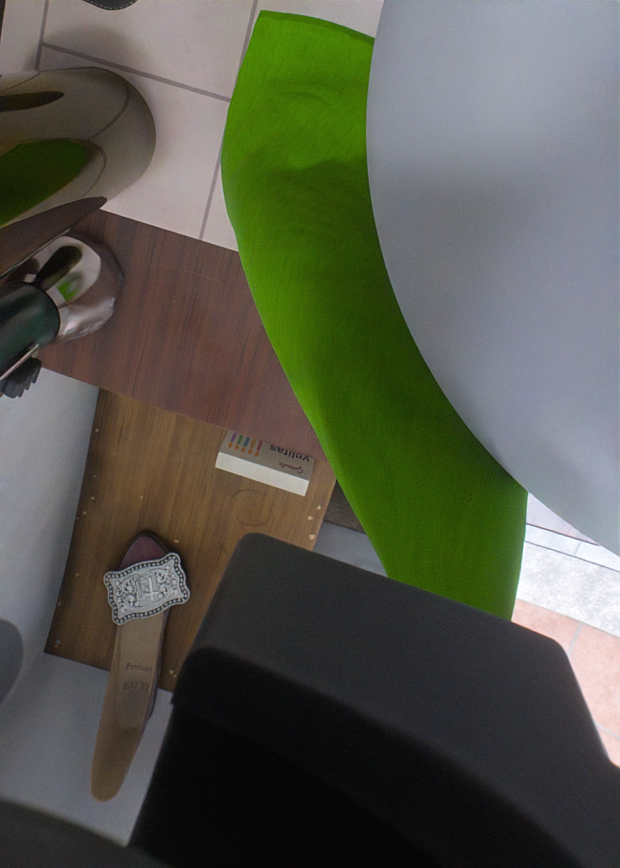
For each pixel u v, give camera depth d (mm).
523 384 103
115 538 831
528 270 97
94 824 806
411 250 106
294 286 208
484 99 93
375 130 109
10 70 374
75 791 820
